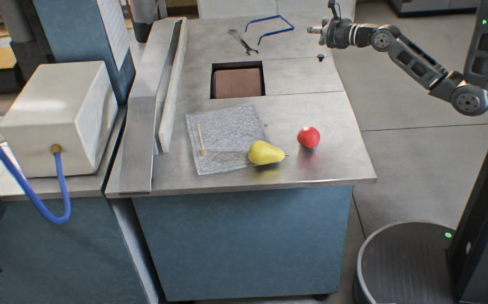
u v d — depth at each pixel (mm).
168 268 1615
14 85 1502
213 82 1540
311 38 1776
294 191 1358
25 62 1461
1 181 1243
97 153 1257
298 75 1560
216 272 1638
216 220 1441
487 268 1379
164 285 1689
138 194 1146
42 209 862
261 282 1688
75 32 1325
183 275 1647
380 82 3107
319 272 1651
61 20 1300
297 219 1446
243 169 1198
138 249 1538
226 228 1469
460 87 1085
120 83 1454
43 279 1507
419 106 2858
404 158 2483
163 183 1174
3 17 1362
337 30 1217
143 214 1414
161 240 1505
